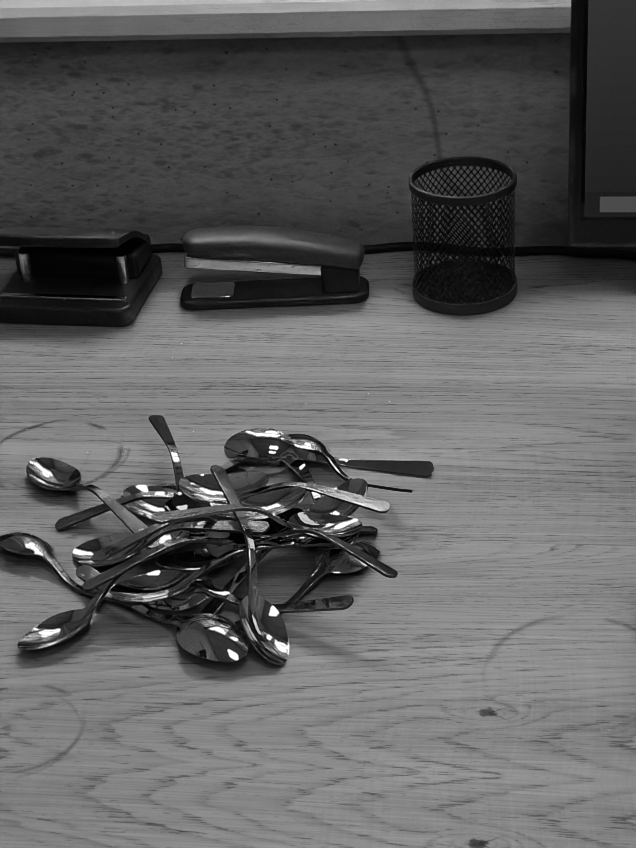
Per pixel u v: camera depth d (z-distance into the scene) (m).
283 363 1.283
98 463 1.176
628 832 0.846
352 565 1.038
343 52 1.394
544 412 1.199
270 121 1.432
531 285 1.370
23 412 1.243
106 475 1.162
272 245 1.339
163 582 1.024
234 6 1.355
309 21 1.349
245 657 0.983
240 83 1.419
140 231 1.500
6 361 1.313
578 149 1.138
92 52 1.422
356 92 1.410
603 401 1.207
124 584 1.018
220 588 1.042
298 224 1.477
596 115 1.126
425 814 0.865
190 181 1.470
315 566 1.056
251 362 1.288
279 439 1.145
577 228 1.163
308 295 1.361
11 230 1.352
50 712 0.951
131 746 0.923
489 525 1.083
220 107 1.432
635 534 1.065
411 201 1.327
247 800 0.882
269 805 0.877
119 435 1.207
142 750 0.920
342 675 0.964
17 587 1.056
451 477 1.134
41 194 1.494
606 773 0.883
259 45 1.400
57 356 1.315
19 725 0.944
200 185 1.470
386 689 0.951
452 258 1.310
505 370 1.254
